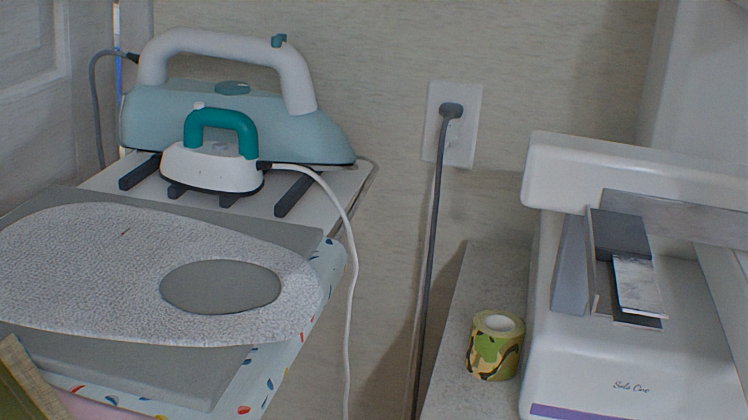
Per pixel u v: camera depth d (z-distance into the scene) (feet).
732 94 2.002
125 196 2.353
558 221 2.471
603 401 1.832
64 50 2.892
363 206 3.275
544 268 2.167
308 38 3.018
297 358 3.719
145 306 1.742
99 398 1.488
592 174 1.715
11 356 1.528
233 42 2.580
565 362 1.811
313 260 2.130
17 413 1.391
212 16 3.077
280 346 1.729
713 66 1.985
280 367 1.683
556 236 2.359
